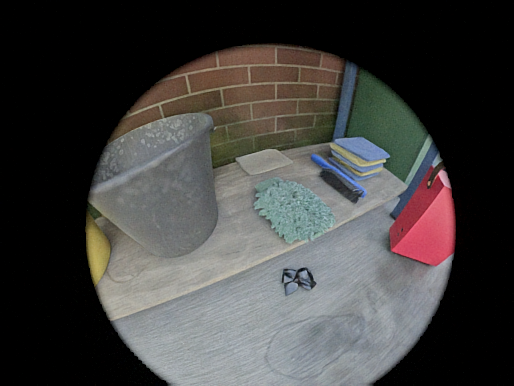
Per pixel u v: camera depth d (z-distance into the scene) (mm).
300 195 463
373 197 520
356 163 530
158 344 371
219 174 600
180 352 366
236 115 573
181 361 350
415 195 441
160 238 298
